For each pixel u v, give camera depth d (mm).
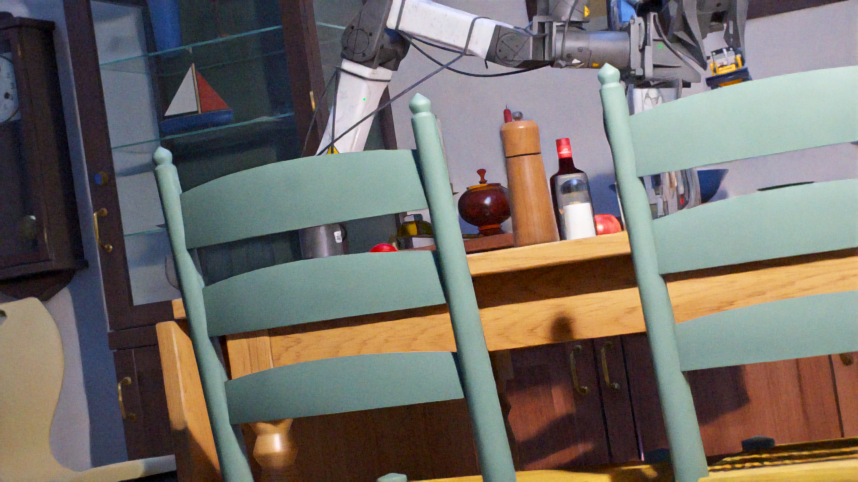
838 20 4583
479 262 2454
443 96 5019
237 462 2352
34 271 5376
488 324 2505
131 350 4948
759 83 2042
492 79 4960
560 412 4384
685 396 2131
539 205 2459
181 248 2340
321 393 2258
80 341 5510
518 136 2464
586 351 4351
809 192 2037
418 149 2163
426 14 2937
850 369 4101
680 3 2874
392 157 2184
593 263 2443
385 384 2219
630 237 2128
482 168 4658
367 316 2579
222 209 2294
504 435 2181
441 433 3294
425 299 2186
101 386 5482
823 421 4127
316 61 4751
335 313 2229
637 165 2117
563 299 2461
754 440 2468
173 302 2648
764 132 2041
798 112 2026
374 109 3037
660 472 2445
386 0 2948
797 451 2354
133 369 4947
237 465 2352
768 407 4178
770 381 4175
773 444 2473
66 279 5495
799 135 2026
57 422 5547
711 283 2378
